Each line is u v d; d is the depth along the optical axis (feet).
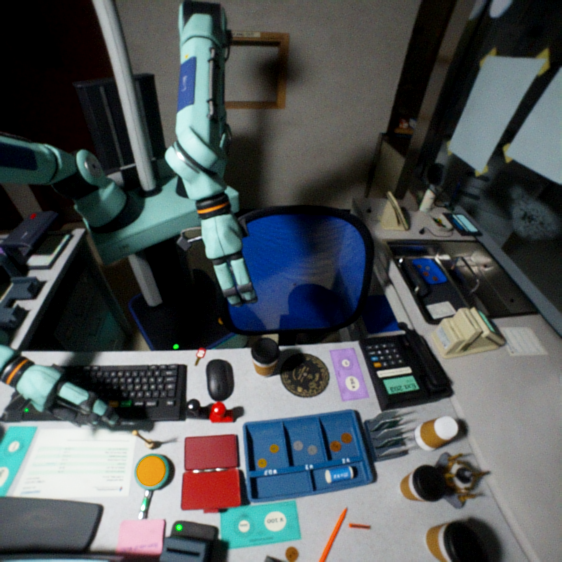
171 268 4.535
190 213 3.013
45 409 1.558
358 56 5.375
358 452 1.869
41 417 1.830
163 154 3.315
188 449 1.829
